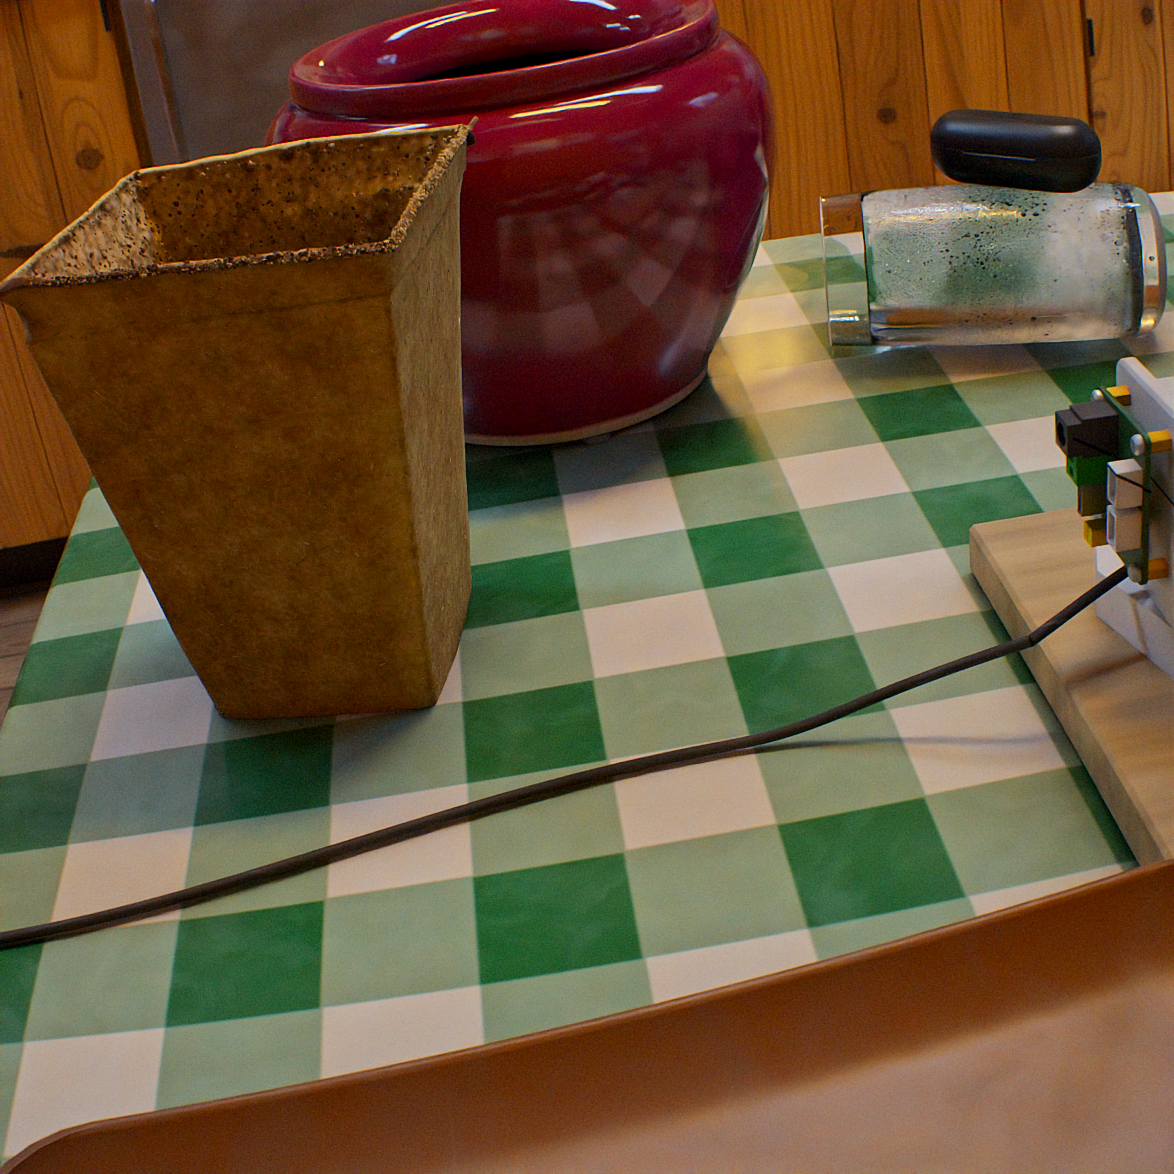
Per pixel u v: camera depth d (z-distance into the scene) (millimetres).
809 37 1851
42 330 409
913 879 390
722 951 379
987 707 445
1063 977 343
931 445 584
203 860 435
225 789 462
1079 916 346
